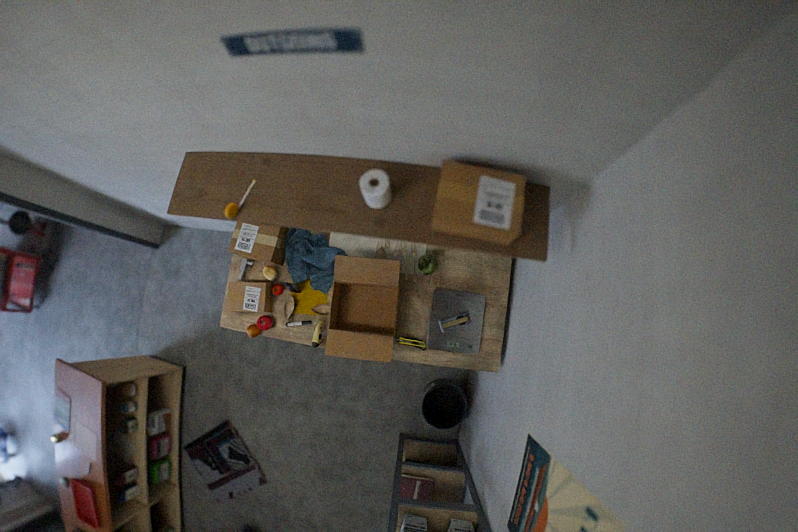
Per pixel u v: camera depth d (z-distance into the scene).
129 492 1.584
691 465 0.345
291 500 2.177
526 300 1.321
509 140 0.740
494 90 0.569
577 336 0.830
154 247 2.417
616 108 0.526
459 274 1.530
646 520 0.392
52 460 2.152
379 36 0.466
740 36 0.262
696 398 0.376
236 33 0.454
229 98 0.666
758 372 0.274
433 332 1.477
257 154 0.965
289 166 0.957
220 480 2.176
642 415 0.496
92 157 1.017
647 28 0.328
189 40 0.457
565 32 0.388
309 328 1.501
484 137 0.749
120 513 1.460
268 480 2.186
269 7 0.400
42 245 2.510
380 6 0.400
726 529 0.240
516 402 1.217
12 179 1.018
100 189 1.512
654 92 0.448
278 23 0.437
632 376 0.556
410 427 2.265
